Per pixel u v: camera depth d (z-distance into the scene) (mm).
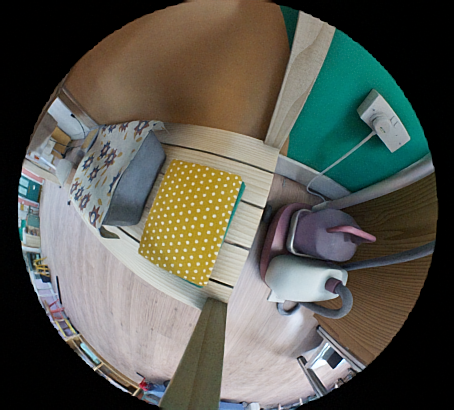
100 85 148
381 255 167
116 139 204
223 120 351
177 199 226
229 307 420
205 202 222
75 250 469
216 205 221
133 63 119
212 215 218
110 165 200
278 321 394
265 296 425
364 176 263
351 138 192
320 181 421
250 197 279
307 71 85
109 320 369
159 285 244
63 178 188
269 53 105
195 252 208
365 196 153
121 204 188
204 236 213
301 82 111
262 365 316
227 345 371
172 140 319
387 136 82
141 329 380
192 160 302
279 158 417
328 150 282
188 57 140
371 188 134
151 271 251
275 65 129
